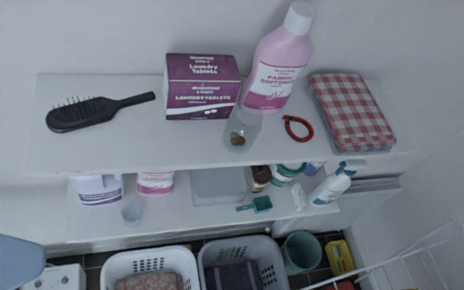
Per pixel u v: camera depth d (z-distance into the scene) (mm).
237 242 1776
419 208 1637
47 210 1297
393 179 1654
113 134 683
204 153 709
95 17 635
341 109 812
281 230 1853
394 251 1808
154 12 651
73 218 966
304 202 1114
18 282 913
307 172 1218
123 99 718
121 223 990
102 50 704
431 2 765
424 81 1037
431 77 1025
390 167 1615
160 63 766
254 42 767
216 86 665
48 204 1255
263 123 789
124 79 765
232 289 1839
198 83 648
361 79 893
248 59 810
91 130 677
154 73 790
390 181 1638
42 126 657
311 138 787
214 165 706
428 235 1073
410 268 1707
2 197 1145
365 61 900
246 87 740
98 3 612
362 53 870
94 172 636
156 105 747
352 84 872
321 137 807
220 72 677
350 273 1599
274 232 1918
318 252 1881
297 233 1916
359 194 1560
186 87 651
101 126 687
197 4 654
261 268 1926
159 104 750
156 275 1780
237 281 1869
